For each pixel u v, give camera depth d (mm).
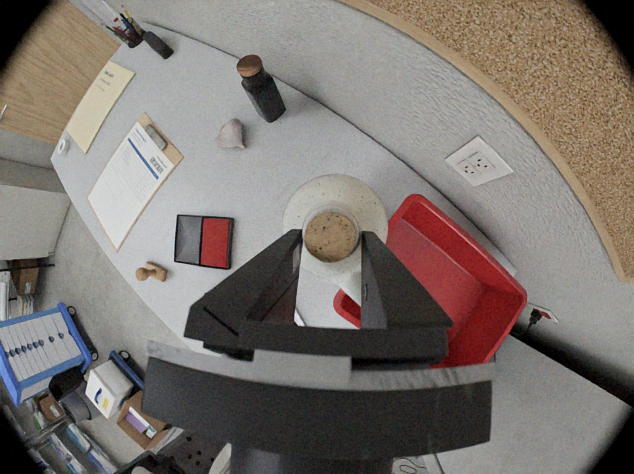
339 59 326
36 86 742
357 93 390
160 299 545
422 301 72
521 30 97
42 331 1089
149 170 540
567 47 75
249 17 327
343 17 231
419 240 502
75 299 1562
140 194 542
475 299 495
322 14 244
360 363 69
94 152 559
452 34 152
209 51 532
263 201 525
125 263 551
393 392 53
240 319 66
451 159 362
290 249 123
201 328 65
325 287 519
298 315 512
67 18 587
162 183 538
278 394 55
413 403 51
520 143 218
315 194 168
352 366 69
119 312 1521
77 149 566
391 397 53
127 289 1511
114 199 549
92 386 1128
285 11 271
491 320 420
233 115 528
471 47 150
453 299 498
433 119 314
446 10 131
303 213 168
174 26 507
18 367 688
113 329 1530
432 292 501
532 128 173
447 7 127
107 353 1543
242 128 527
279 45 379
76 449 1351
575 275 292
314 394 55
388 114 388
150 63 545
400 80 286
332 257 128
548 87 120
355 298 173
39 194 1138
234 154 528
